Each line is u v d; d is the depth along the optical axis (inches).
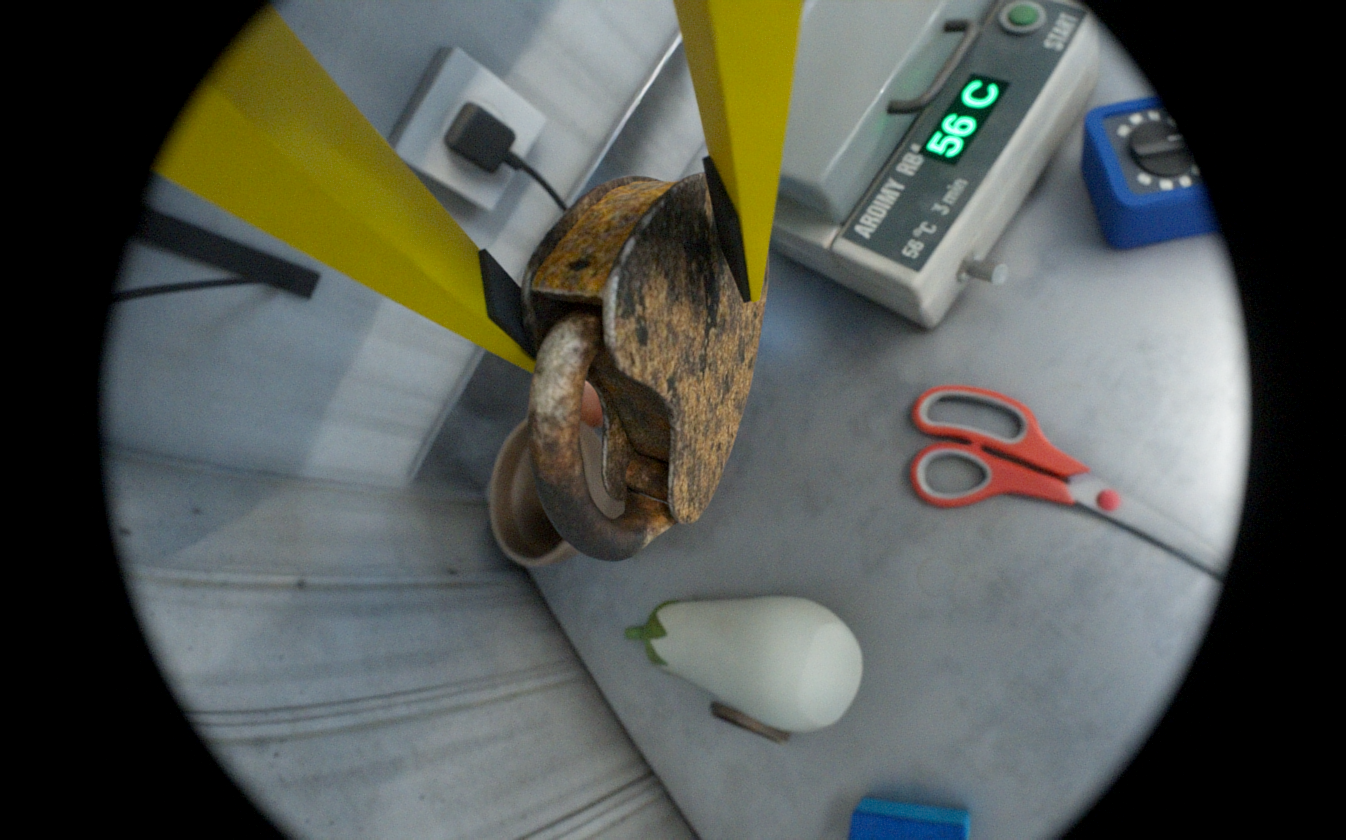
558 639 18.65
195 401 13.47
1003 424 11.39
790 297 15.50
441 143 13.03
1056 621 9.87
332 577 14.46
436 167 13.32
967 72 10.61
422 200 3.61
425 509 20.46
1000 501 11.08
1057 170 11.67
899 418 12.85
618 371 4.32
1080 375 10.62
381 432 18.25
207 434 14.18
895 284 10.88
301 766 9.54
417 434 19.29
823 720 10.05
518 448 16.04
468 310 3.83
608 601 16.97
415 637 14.79
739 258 4.34
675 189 4.42
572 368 4.19
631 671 15.82
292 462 16.58
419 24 12.01
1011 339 11.66
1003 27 10.21
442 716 13.04
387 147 3.31
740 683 10.73
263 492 15.57
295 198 2.47
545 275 4.40
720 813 13.05
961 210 10.15
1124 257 10.44
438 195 14.97
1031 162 10.75
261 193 2.36
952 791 10.13
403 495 20.07
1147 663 8.58
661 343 4.69
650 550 16.44
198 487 13.85
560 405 4.19
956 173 10.36
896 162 11.24
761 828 12.32
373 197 2.94
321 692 11.42
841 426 13.69
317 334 14.93
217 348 13.19
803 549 13.54
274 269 12.97
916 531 12.02
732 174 3.45
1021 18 9.76
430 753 11.89
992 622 10.60
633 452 6.40
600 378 5.52
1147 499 9.34
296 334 14.51
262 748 9.24
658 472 6.11
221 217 11.58
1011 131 9.80
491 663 15.76
